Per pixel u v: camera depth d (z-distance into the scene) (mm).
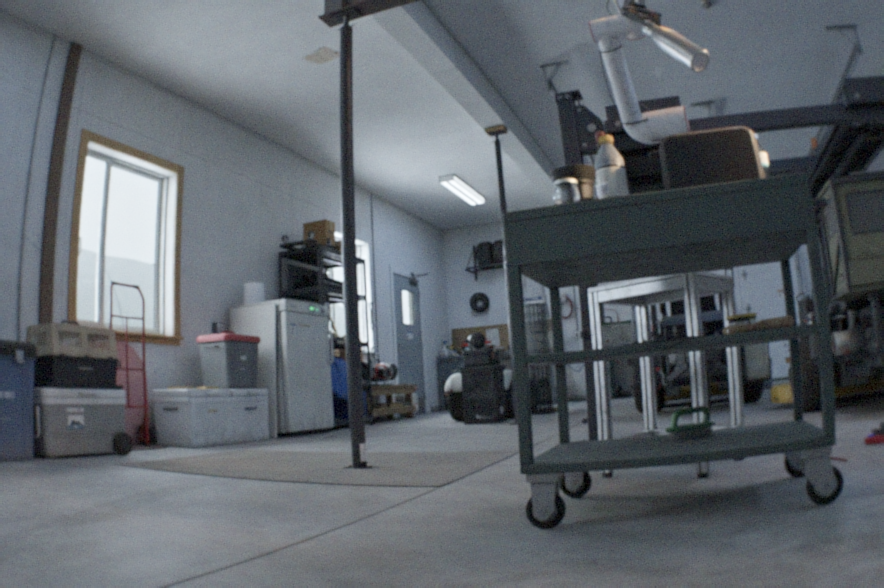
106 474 2623
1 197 3486
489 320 10623
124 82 4648
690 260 1645
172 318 5039
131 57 4490
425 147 7213
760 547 1048
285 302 5423
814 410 3389
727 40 4774
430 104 6068
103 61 4397
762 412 3925
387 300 8864
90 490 2124
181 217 5236
